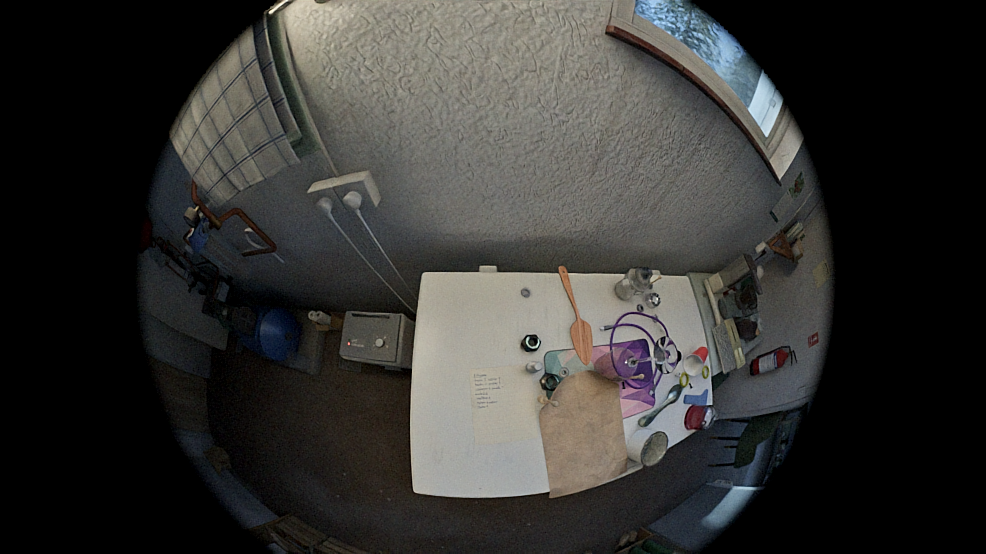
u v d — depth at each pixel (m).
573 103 0.243
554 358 0.475
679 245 0.581
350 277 0.815
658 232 0.530
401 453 0.953
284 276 0.789
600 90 0.209
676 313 0.530
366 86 0.199
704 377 0.411
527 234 0.582
